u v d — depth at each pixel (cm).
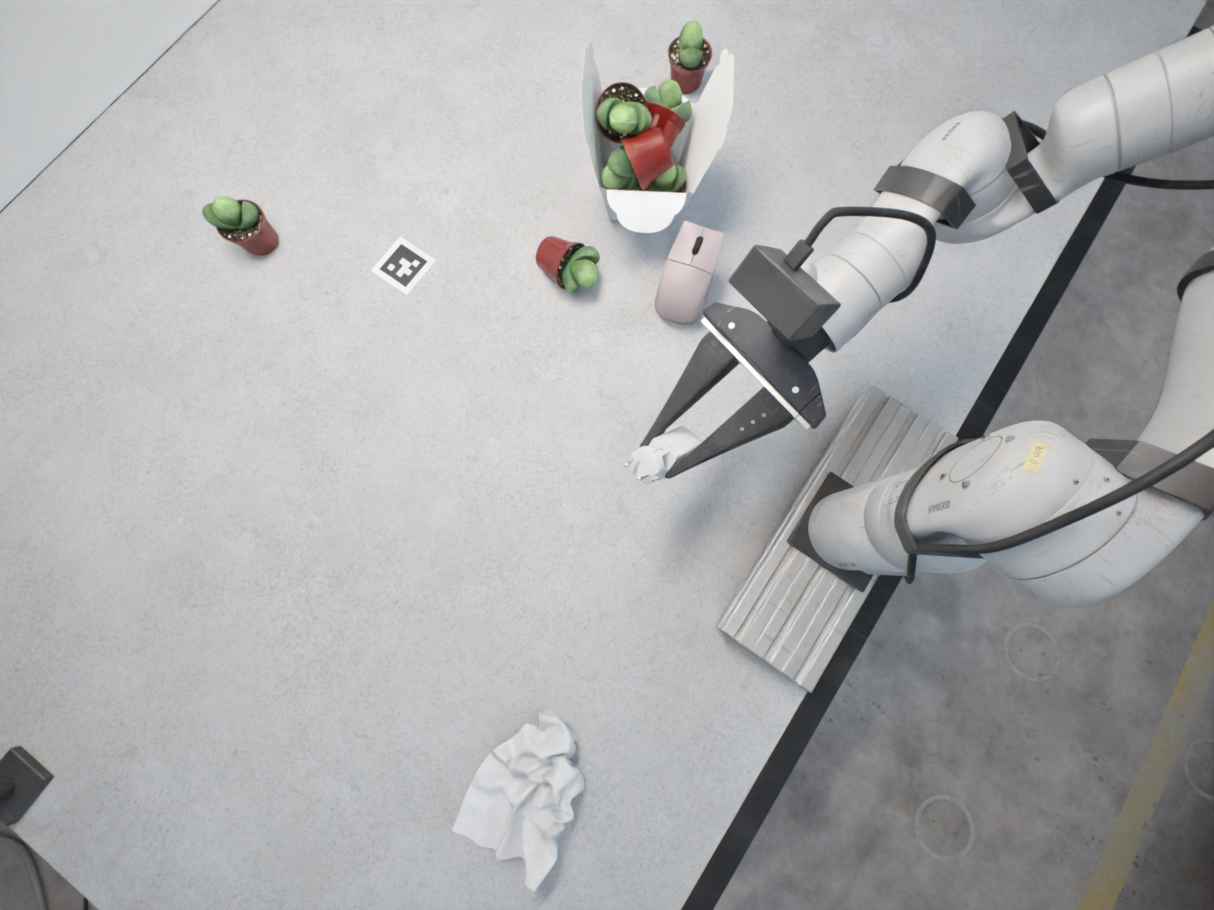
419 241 75.6
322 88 80.9
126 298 74.0
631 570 66.4
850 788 132.4
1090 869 128.7
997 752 133.9
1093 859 129.1
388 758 62.1
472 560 66.7
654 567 66.4
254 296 74.0
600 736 62.5
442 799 61.3
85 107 78.1
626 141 63.4
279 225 76.2
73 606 65.7
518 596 65.8
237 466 69.2
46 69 72.5
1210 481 28.8
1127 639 139.2
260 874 59.8
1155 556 29.8
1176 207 164.7
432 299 73.8
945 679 137.4
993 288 73.9
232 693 63.6
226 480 68.8
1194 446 26.1
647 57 81.8
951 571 42.6
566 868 59.8
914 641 139.3
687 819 60.8
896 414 66.1
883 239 44.4
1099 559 30.3
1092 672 137.6
